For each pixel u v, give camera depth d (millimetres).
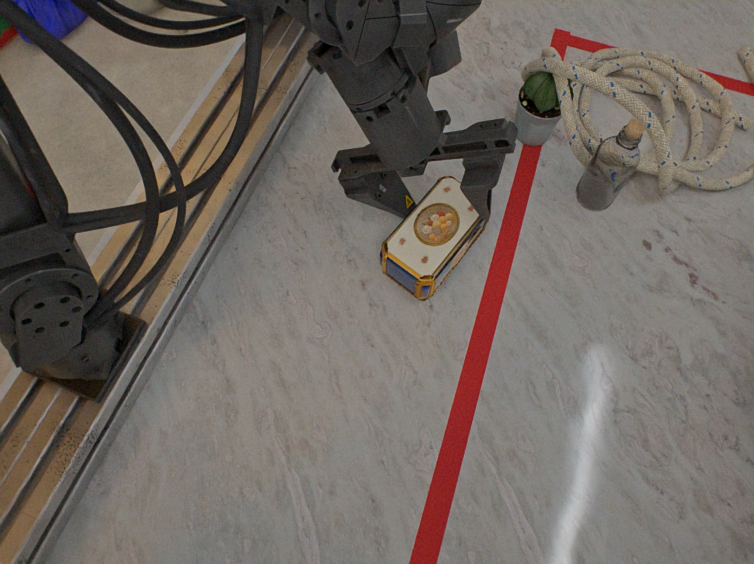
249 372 453
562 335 470
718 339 469
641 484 415
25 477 376
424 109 387
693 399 445
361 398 444
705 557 393
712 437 432
